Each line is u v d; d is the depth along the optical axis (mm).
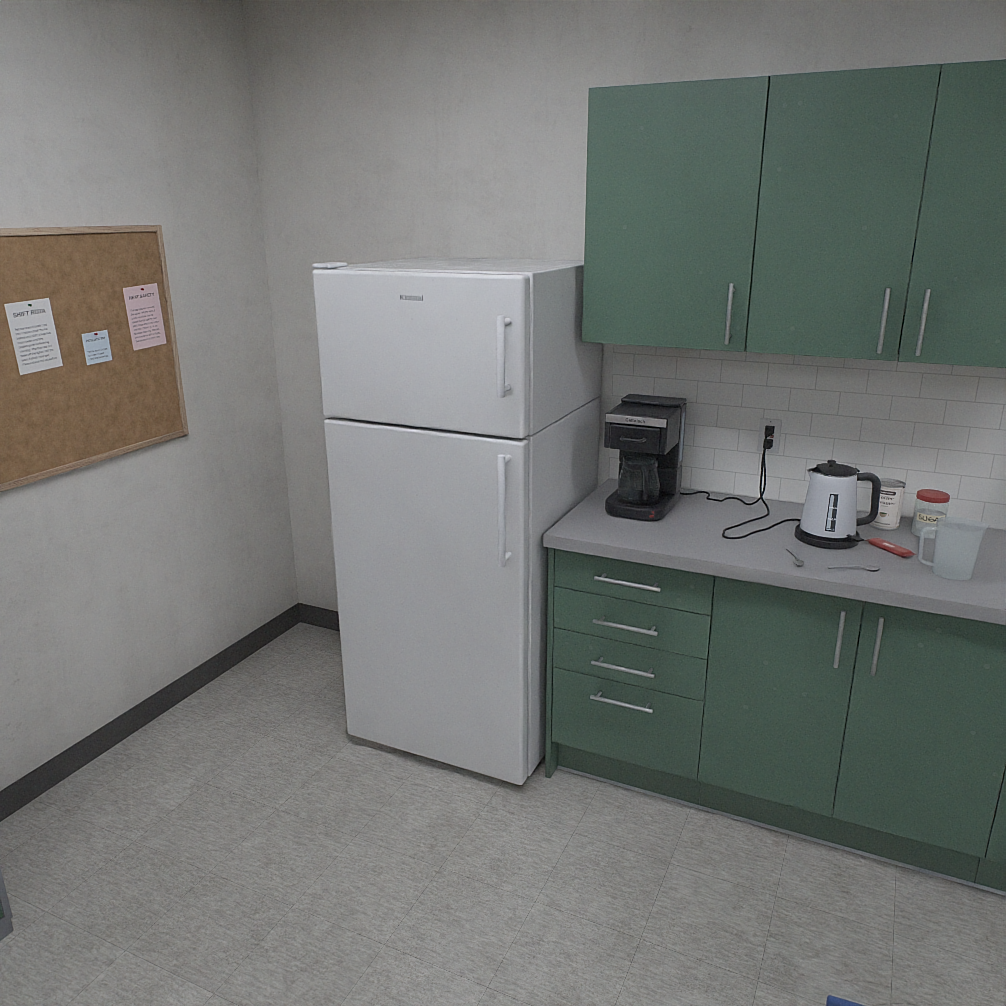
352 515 2730
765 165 2244
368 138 3080
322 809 2729
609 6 2597
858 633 2263
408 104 2974
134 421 2932
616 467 3047
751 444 2813
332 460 2697
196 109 3011
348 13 2968
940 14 2252
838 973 2132
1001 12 2196
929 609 2125
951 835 2320
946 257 2129
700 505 2786
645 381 2904
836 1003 1162
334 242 3275
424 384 2464
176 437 3105
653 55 2585
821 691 2357
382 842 2585
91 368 2747
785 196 2245
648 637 2542
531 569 2578
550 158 2816
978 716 2192
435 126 2956
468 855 2531
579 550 2508
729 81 2220
